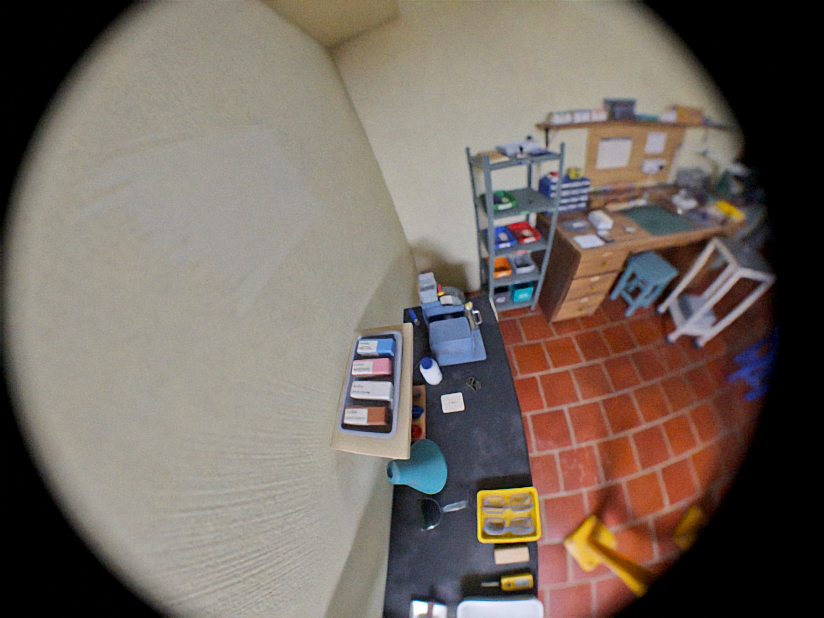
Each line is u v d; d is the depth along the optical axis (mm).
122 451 62
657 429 527
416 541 342
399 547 339
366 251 650
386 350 366
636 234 667
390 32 531
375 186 919
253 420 189
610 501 459
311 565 156
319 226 409
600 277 886
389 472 263
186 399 128
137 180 99
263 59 238
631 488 435
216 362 168
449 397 617
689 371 552
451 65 631
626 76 373
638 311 1000
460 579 235
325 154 476
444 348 600
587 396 894
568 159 859
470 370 655
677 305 695
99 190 68
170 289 134
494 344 682
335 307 419
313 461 252
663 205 661
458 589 216
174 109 116
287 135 325
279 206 298
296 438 239
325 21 380
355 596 178
